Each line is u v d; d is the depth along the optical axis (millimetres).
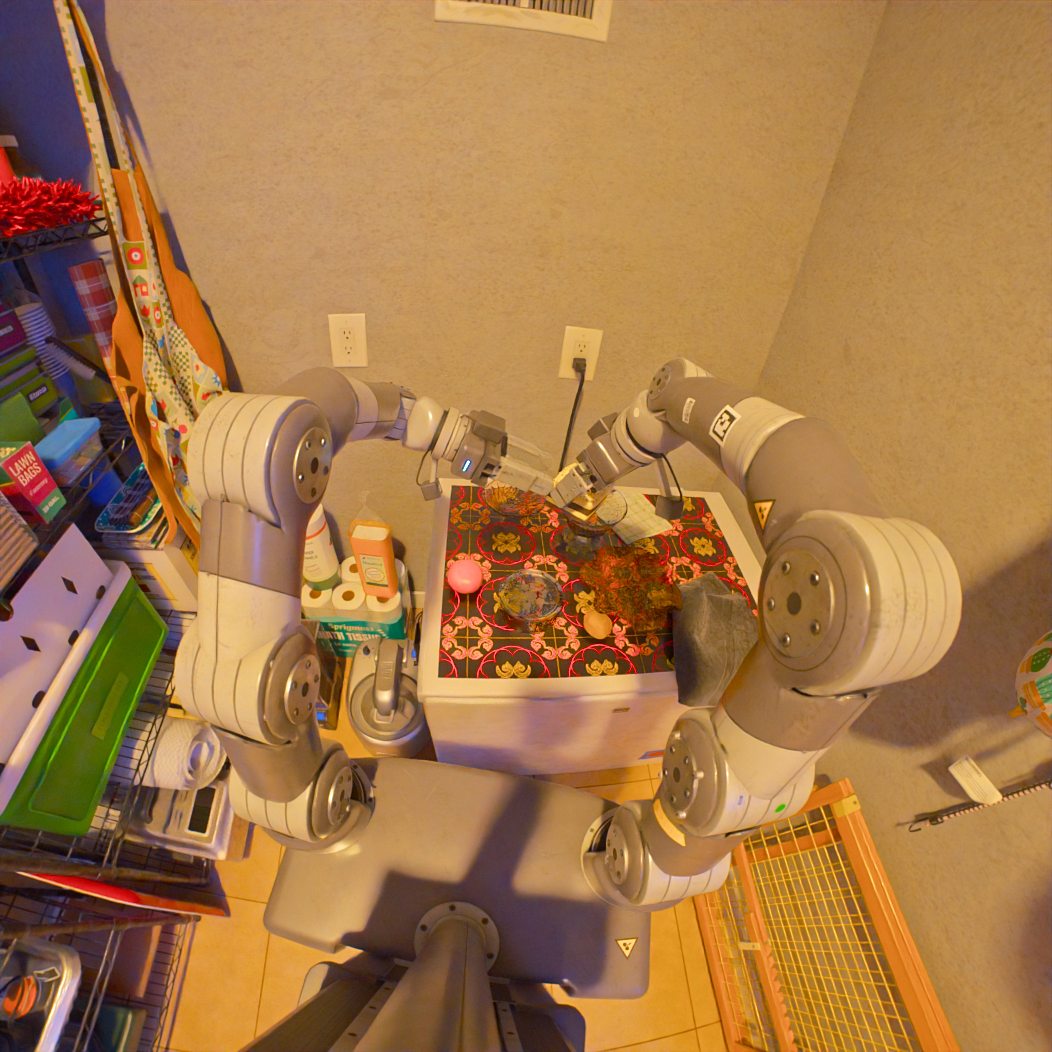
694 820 231
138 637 743
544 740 924
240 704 229
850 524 157
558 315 901
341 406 316
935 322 490
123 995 528
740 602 831
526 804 447
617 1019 673
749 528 1079
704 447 311
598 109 594
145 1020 508
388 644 1196
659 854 280
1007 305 369
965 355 446
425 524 1315
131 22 373
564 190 708
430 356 948
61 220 386
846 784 576
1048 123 264
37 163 474
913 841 452
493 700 736
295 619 277
